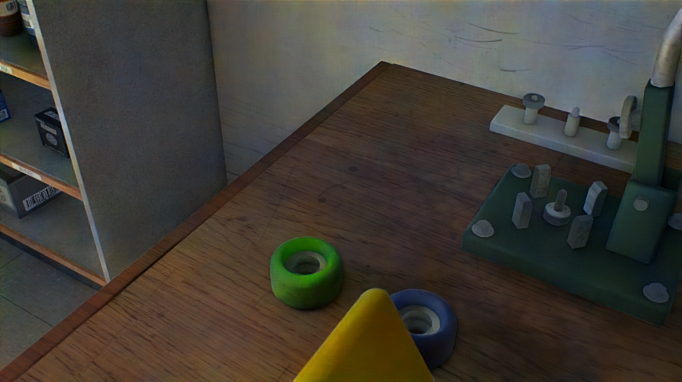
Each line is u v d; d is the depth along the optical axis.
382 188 0.644
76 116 1.379
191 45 1.614
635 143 0.691
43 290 1.770
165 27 1.518
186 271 0.552
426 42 1.357
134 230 1.655
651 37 1.126
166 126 1.631
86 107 1.395
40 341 0.493
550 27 1.207
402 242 0.583
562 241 0.557
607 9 1.139
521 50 1.259
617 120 0.670
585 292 0.528
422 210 0.619
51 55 1.278
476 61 1.321
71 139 1.388
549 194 0.608
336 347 0.183
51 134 1.577
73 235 1.794
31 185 1.833
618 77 1.191
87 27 1.330
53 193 1.905
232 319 0.512
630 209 0.518
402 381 0.199
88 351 0.486
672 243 0.557
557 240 0.558
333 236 0.588
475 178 0.659
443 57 1.355
